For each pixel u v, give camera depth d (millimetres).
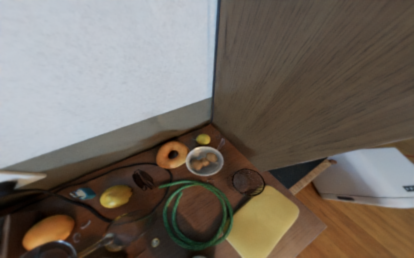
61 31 119
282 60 134
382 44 81
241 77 197
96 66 155
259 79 172
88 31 127
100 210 301
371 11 77
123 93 202
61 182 336
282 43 125
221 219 291
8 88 135
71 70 147
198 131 442
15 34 108
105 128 247
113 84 183
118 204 287
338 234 845
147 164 370
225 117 328
